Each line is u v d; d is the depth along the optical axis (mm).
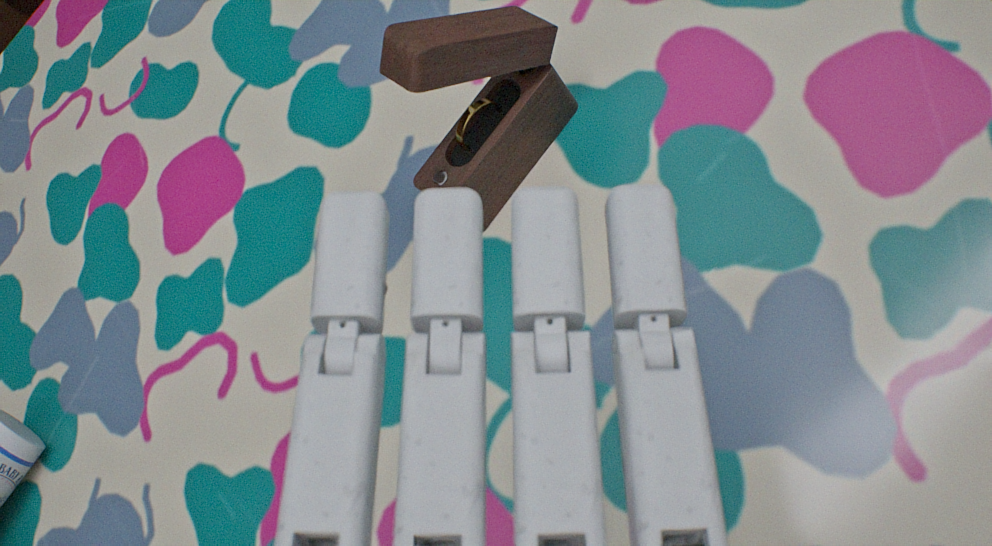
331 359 146
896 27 288
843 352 261
